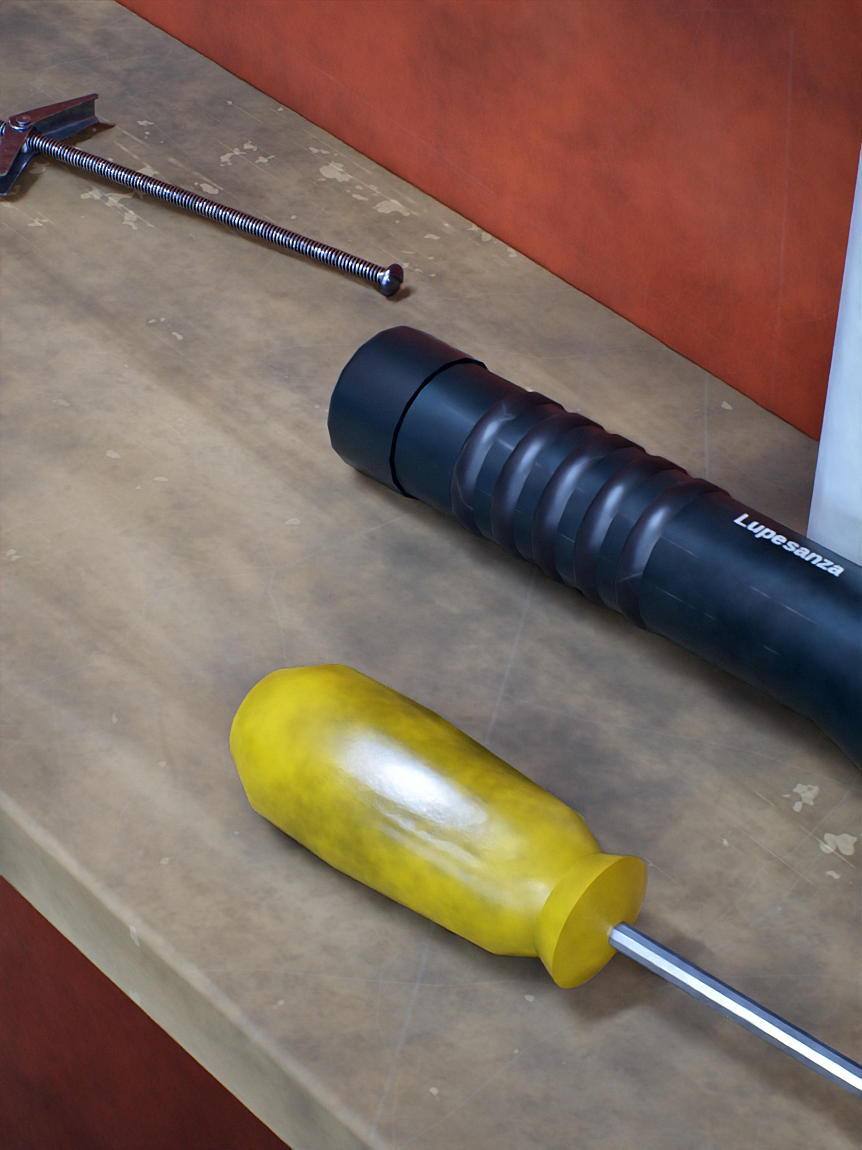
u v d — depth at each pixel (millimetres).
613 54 552
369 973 438
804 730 484
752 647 471
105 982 876
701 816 467
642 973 440
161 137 624
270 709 448
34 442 537
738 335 555
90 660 491
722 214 546
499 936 430
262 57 638
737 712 487
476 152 595
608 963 441
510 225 595
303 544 517
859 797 472
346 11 610
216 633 497
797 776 475
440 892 432
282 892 450
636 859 430
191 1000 438
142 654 492
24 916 902
